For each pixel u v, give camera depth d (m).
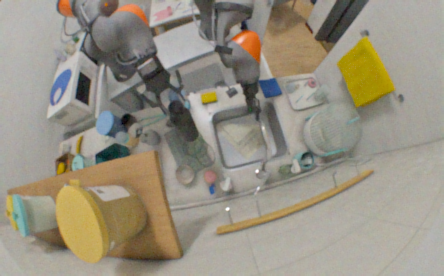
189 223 0.467
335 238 0.171
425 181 0.128
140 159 0.264
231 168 0.868
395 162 0.319
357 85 0.540
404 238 0.077
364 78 0.486
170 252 0.232
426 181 0.125
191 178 0.796
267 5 1.247
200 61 1.904
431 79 0.188
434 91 0.188
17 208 0.103
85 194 0.134
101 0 0.244
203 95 0.868
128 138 0.736
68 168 0.746
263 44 1.966
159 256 0.229
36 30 0.391
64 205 0.123
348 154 0.804
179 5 1.224
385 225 0.126
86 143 0.843
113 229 0.148
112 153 0.825
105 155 0.804
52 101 0.633
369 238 0.126
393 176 0.247
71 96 0.648
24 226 0.098
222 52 0.508
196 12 1.200
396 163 0.307
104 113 0.705
